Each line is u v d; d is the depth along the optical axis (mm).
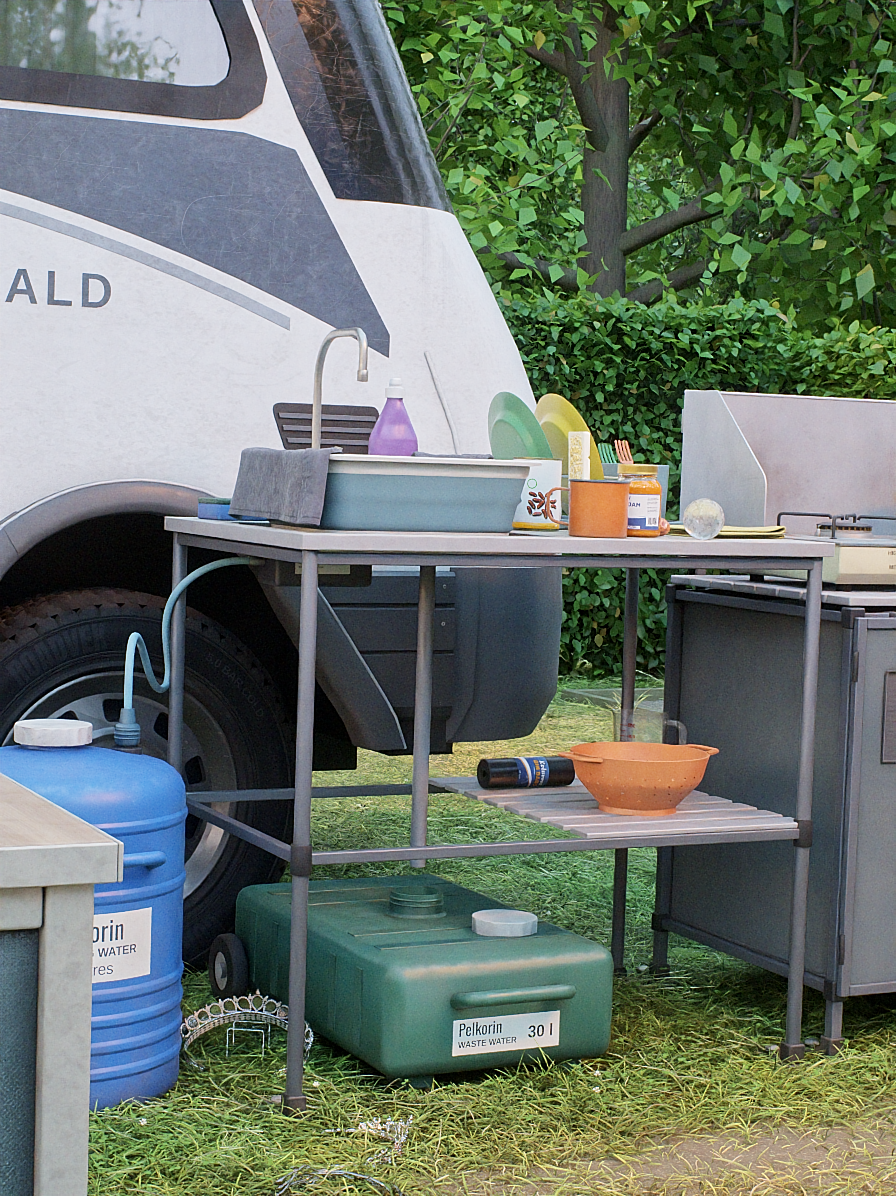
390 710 3668
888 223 12059
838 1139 2916
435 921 3302
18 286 3368
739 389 8608
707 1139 2897
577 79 12788
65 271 3399
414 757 3338
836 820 3297
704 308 8886
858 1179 2754
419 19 11130
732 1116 3007
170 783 2971
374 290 3627
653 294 13116
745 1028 3442
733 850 3581
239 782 3661
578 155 9683
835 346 8510
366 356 3206
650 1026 3404
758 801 3515
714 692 3633
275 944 3372
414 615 3685
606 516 3091
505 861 4744
